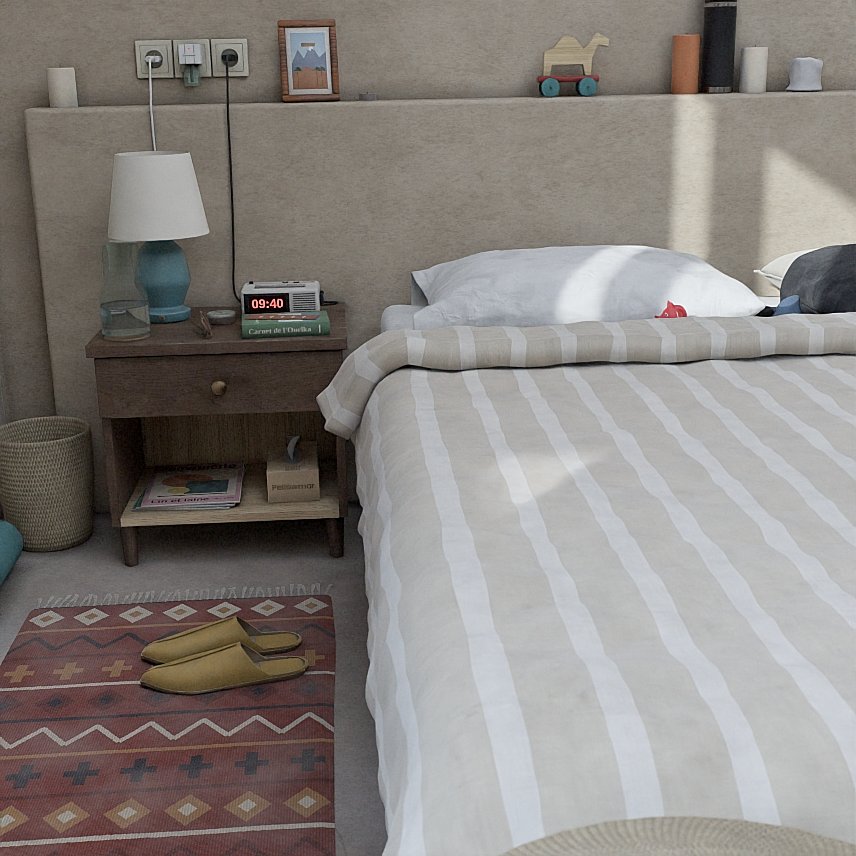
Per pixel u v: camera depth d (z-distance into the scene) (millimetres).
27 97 2798
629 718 937
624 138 2799
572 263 2451
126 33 2774
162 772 1862
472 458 1587
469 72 2850
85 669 2188
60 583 2571
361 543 2755
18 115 2808
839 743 922
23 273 2910
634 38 2854
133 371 2487
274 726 1986
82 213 2763
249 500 2690
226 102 2831
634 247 2565
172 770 1867
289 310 2674
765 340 2077
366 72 2834
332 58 2758
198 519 2610
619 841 768
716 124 2804
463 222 2828
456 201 2813
